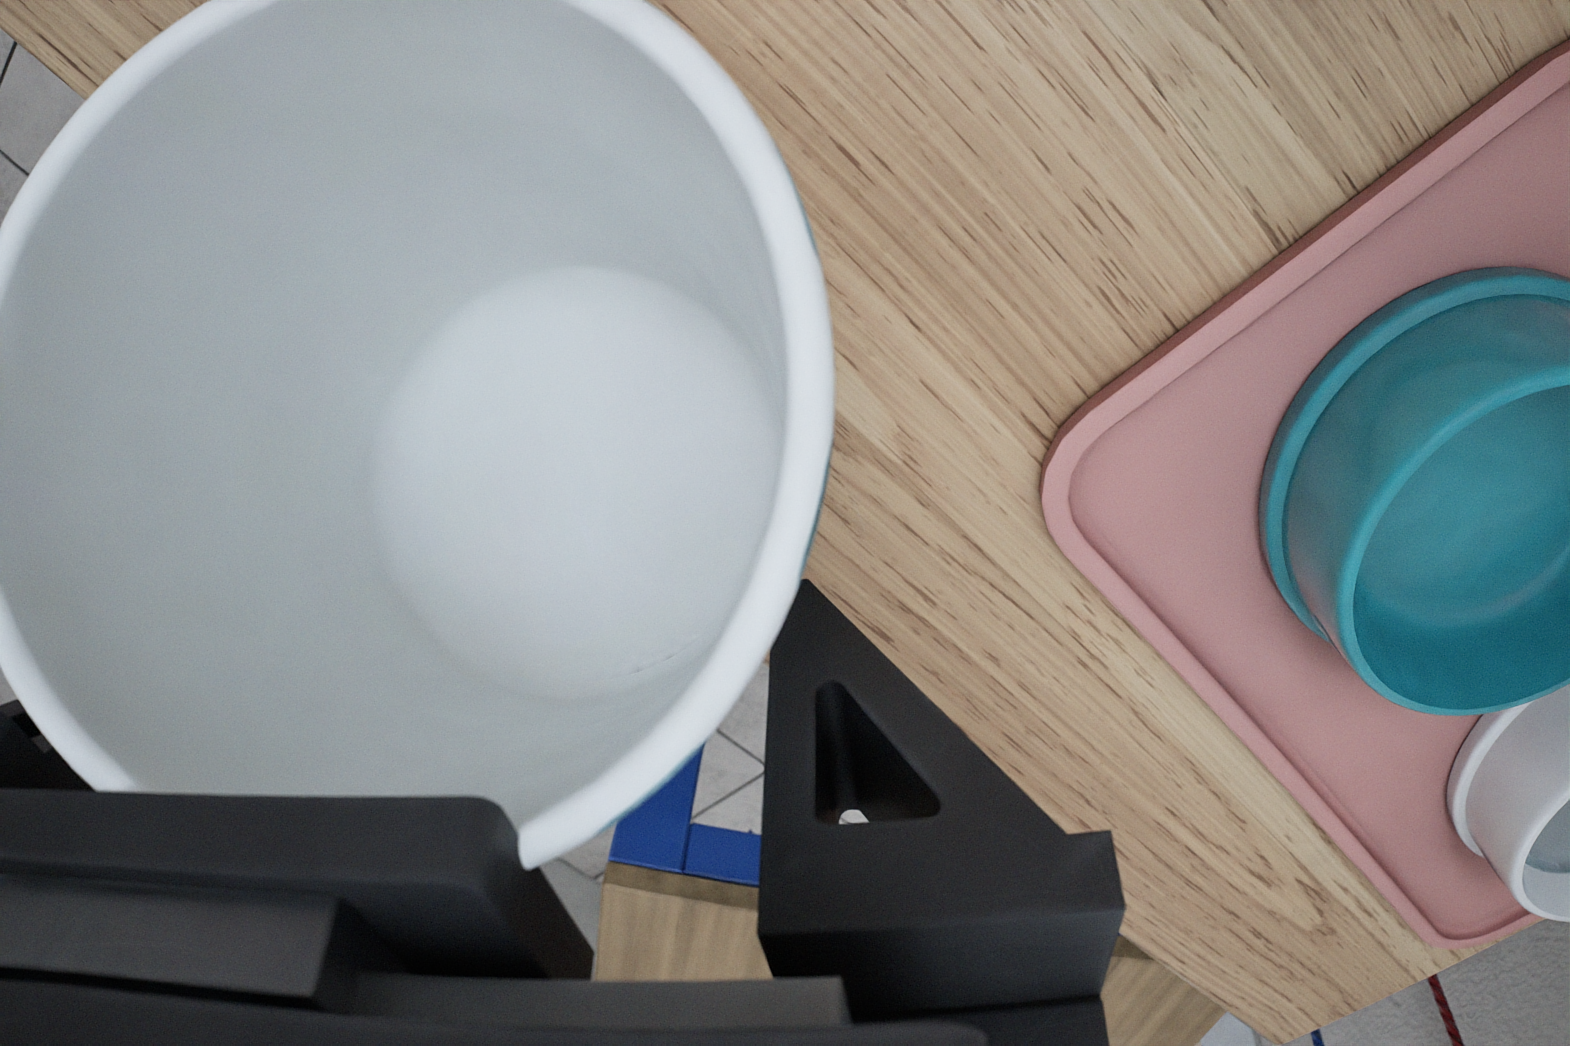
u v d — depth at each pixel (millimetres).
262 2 77
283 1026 58
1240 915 373
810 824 94
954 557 283
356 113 100
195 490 112
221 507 117
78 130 76
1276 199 220
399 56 92
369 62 92
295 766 95
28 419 83
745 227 91
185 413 109
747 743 1612
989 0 201
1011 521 276
